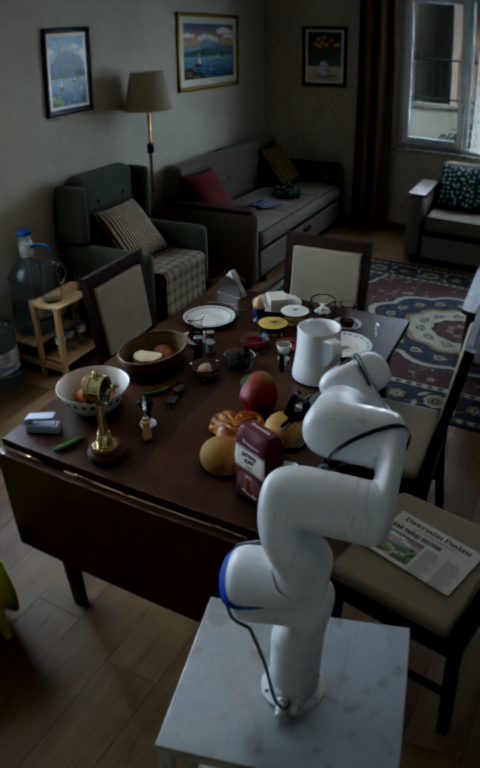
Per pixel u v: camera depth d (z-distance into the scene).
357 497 0.766
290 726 1.069
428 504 1.891
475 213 5.127
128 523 1.584
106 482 1.599
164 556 1.577
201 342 2.108
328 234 5.945
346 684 1.148
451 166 5.229
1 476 2.788
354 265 2.728
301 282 2.860
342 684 1.148
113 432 1.770
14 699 1.782
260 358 2.147
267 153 5.754
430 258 5.153
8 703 1.766
